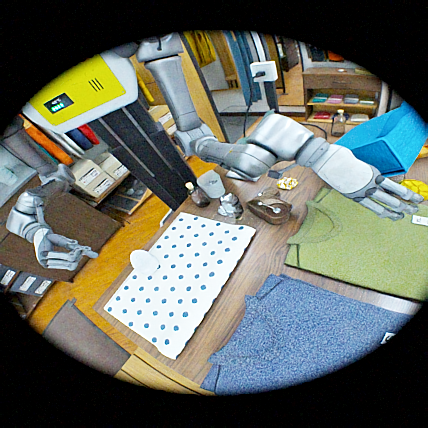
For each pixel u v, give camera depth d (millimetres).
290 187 507
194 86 1436
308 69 1491
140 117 663
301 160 320
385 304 295
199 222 520
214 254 441
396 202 264
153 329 372
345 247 369
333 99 1615
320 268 355
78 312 1275
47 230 422
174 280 433
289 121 306
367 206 291
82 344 1106
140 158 802
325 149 301
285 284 319
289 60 1544
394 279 302
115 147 734
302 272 373
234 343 285
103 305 437
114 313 416
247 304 318
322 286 347
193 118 530
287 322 284
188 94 485
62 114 428
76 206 1300
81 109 432
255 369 251
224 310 366
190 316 356
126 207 1772
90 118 459
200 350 328
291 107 2045
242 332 293
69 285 1458
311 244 395
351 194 292
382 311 249
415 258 315
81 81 376
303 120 2039
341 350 236
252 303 316
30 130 910
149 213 1734
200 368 306
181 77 445
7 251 1011
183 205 580
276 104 708
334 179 304
